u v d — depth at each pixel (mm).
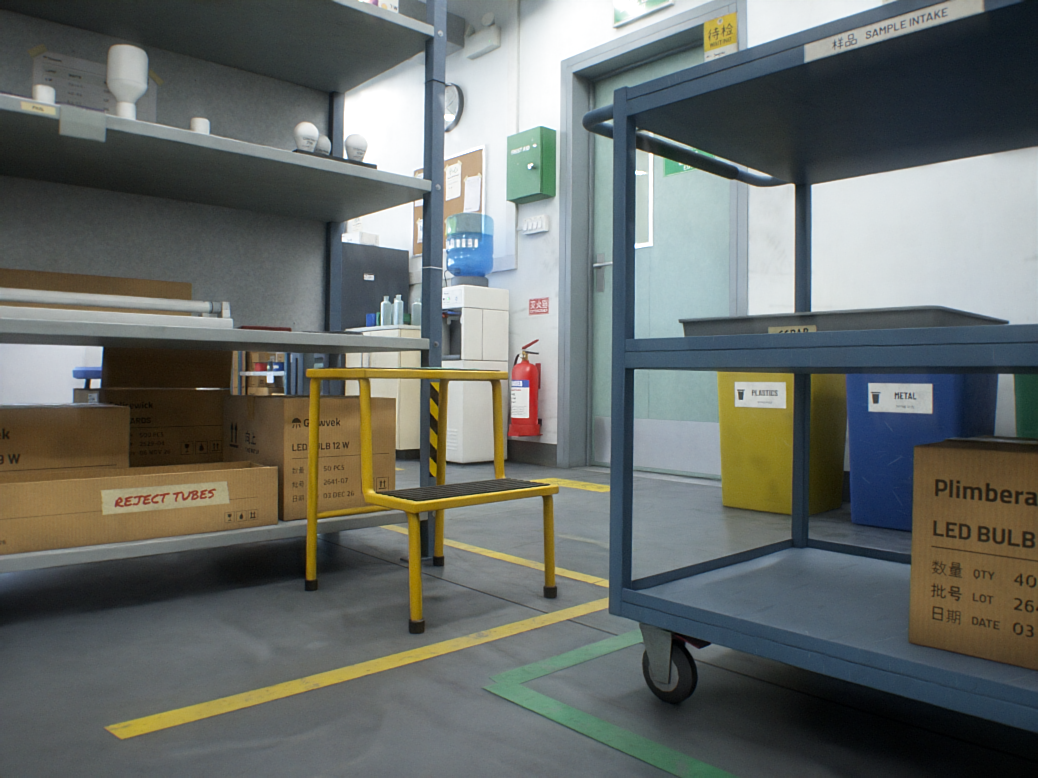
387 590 1692
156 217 2045
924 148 1228
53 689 1103
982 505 869
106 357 2113
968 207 2679
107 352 2112
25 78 1826
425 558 1976
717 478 3626
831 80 960
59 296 1519
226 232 2174
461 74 4813
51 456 1606
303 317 2336
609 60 3935
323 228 2377
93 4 1777
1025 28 793
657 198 3890
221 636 1364
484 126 4644
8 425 1551
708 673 1220
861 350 862
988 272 2632
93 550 1458
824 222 3078
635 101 1102
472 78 4732
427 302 1990
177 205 2081
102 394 2123
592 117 1164
